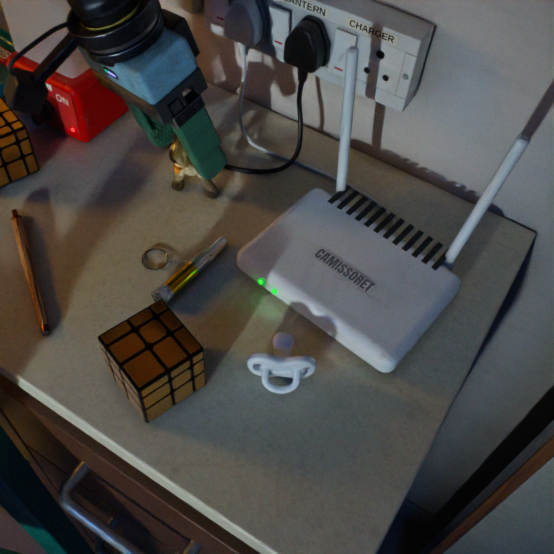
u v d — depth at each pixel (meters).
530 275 0.670
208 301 0.549
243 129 0.664
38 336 0.518
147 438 0.472
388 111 0.626
